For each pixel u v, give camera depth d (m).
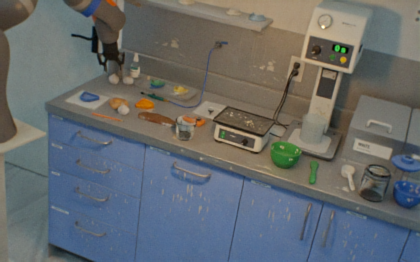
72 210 2.549
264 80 2.599
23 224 2.967
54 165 2.483
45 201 3.189
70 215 2.567
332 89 2.302
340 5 2.137
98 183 2.421
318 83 2.316
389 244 1.985
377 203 1.957
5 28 1.990
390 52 2.332
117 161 2.331
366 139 2.178
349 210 1.995
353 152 2.220
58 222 2.617
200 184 2.209
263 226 2.168
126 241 2.490
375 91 2.416
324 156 2.193
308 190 2.002
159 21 2.694
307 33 2.044
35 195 3.229
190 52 2.693
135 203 2.382
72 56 2.987
